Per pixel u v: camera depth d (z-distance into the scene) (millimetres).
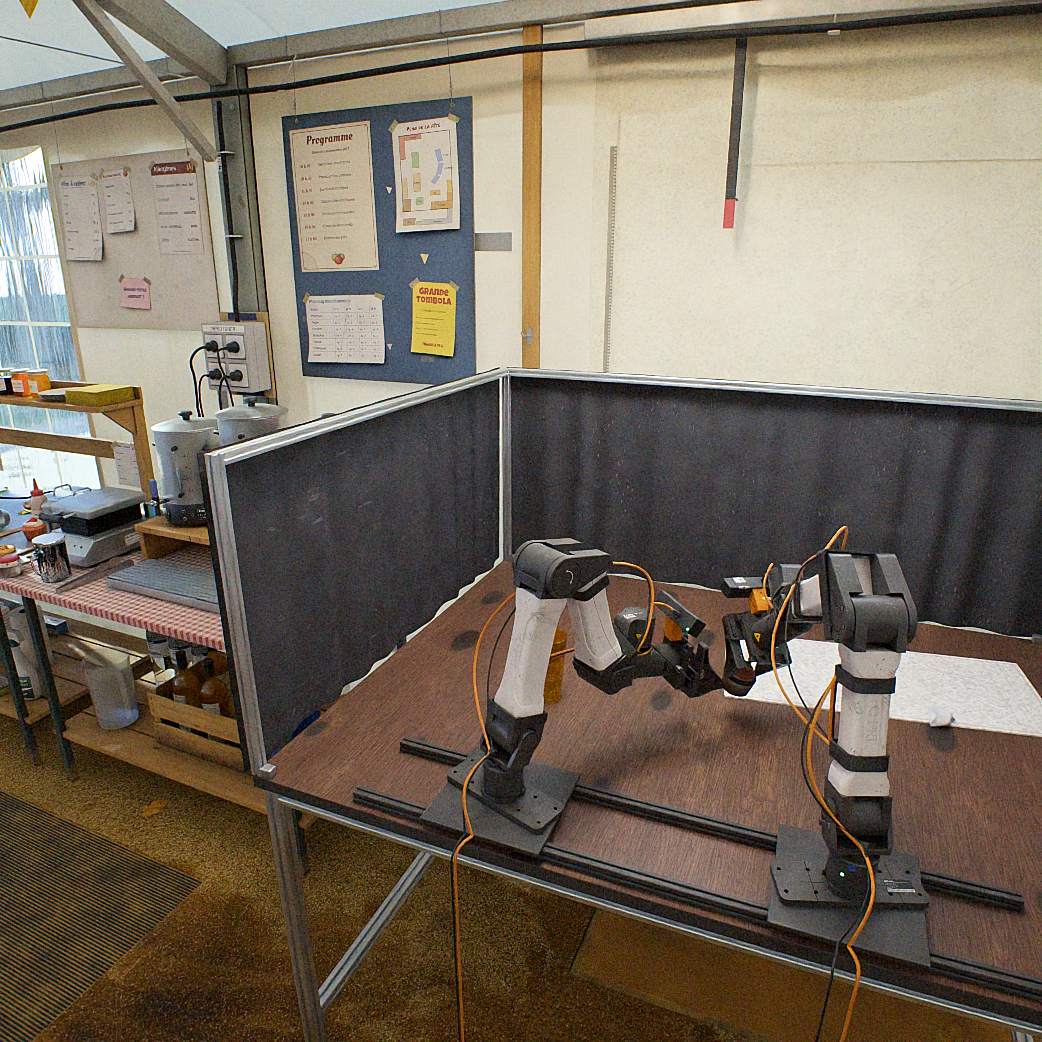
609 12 1739
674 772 1254
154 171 2447
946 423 1645
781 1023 1645
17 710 2425
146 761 2231
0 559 2158
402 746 1305
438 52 1972
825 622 962
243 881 2040
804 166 1716
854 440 1740
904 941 893
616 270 1962
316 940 1858
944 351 1719
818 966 940
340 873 2075
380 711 1426
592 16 1768
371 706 1442
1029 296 1617
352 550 1450
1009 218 1587
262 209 2342
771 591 1269
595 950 1839
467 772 1197
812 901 946
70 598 2043
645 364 2011
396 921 1920
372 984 1741
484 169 2033
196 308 2556
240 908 1950
